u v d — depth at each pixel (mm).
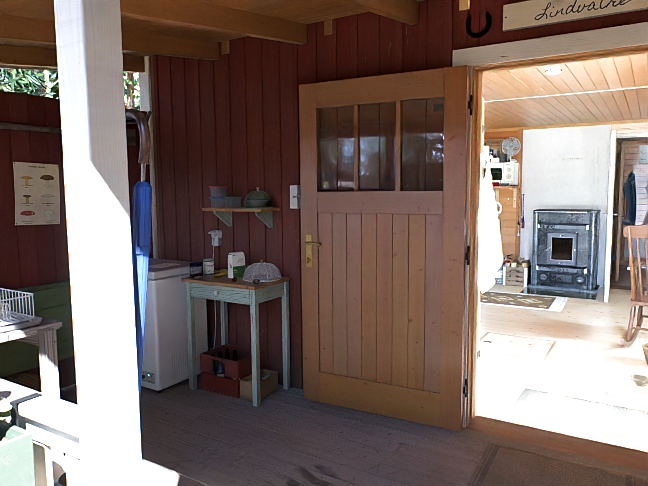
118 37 1064
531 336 4884
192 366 3651
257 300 3325
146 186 1145
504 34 2758
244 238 3814
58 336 3573
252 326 3331
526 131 7497
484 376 3874
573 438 2904
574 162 7211
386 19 3104
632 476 2519
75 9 1003
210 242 4009
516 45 2715
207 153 3941
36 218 3474
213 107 3853
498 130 7676
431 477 2539
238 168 3798
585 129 7104
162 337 3577
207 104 3896
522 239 7661
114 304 1085
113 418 1096
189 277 3635
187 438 2959
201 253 4053
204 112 3919
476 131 2928
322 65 3358
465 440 2904
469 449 2805
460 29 2886
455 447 2828
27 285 3451
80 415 1119
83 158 1033
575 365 4090
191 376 3665
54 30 2755
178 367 3711
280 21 3147
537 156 7452
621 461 2659
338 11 3076
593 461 2671
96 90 1028
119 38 1066
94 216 1038
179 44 3475
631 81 4232
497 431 2996
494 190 7772
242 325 3918
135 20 2893
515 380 3788
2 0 2310
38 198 3483
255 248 3784
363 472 2589
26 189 3415
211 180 3945
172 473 2597
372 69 3181
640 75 3999
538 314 5711
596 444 2835
